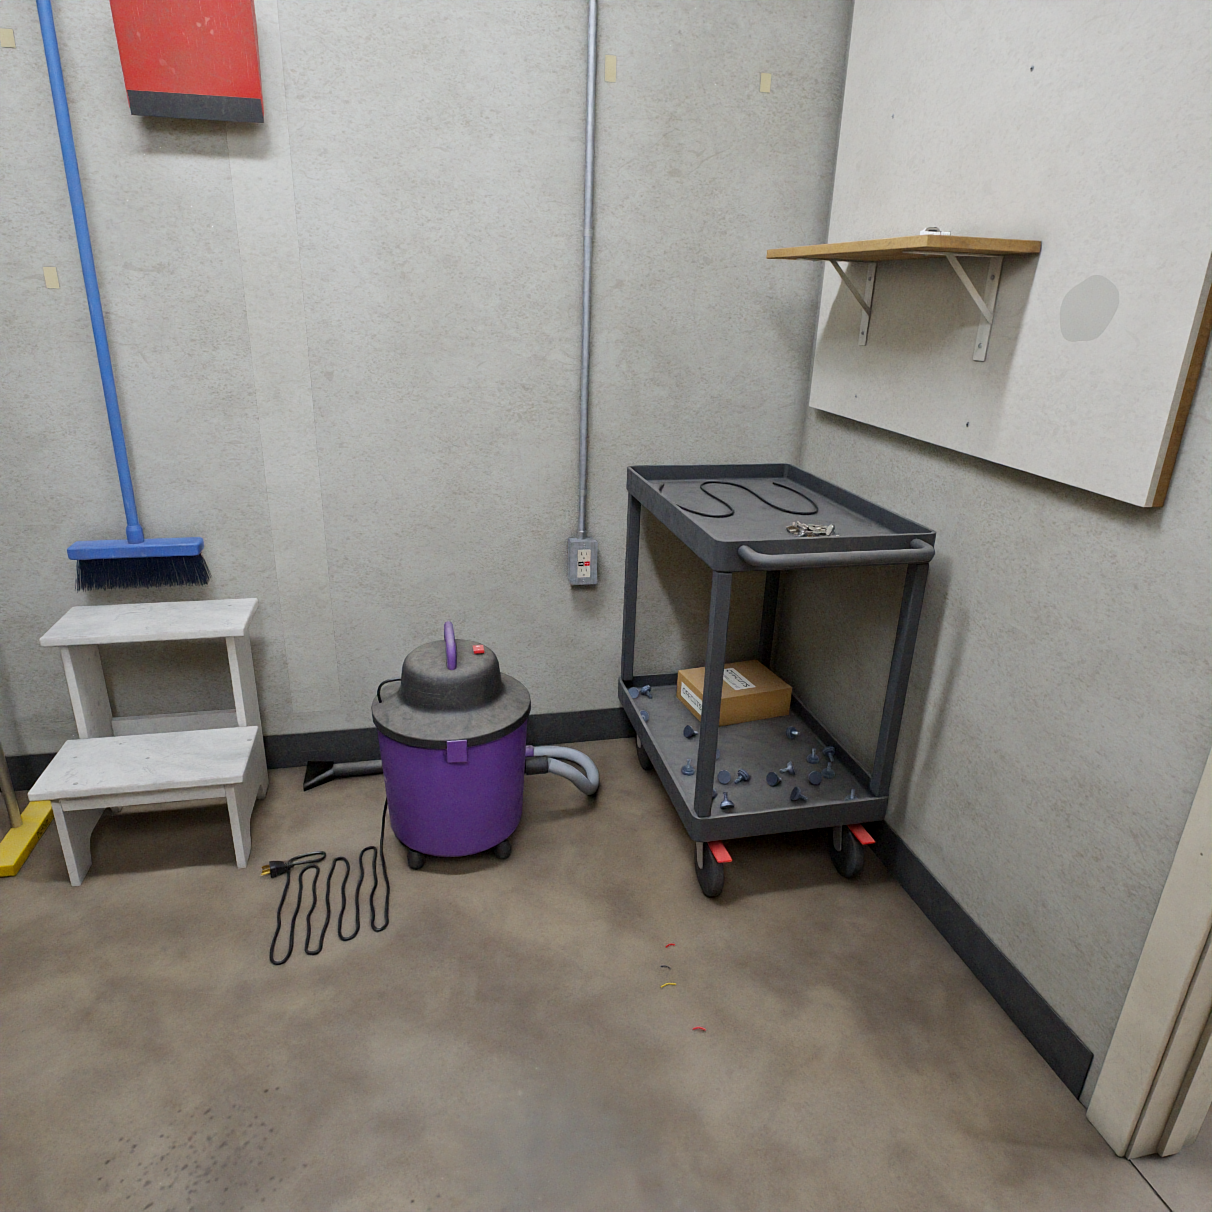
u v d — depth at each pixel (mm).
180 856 1815
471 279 1843
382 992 1482
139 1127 1229
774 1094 1313
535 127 1763
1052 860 1351
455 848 1750
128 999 1449
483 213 1800
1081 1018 1304
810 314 2040
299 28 1611
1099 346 1168
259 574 1971
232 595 1975
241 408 1833
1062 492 1291
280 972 1518
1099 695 1240
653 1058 1370
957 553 1553
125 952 1550
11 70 1537
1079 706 1279
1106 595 1218
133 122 1607
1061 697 1315
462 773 1678
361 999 1466
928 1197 1166
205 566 1937
